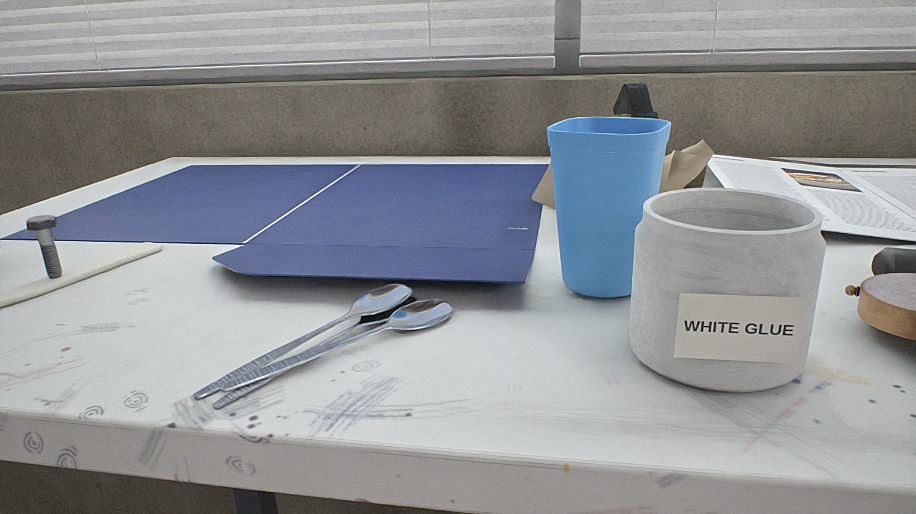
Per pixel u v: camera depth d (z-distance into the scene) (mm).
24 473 1214
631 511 246
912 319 301
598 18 785
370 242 501
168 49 904
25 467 1208
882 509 226
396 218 561
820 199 547
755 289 263
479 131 829
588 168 353
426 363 321
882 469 233
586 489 246
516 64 809
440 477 257
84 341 357
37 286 426
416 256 451
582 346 331
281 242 509
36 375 322
